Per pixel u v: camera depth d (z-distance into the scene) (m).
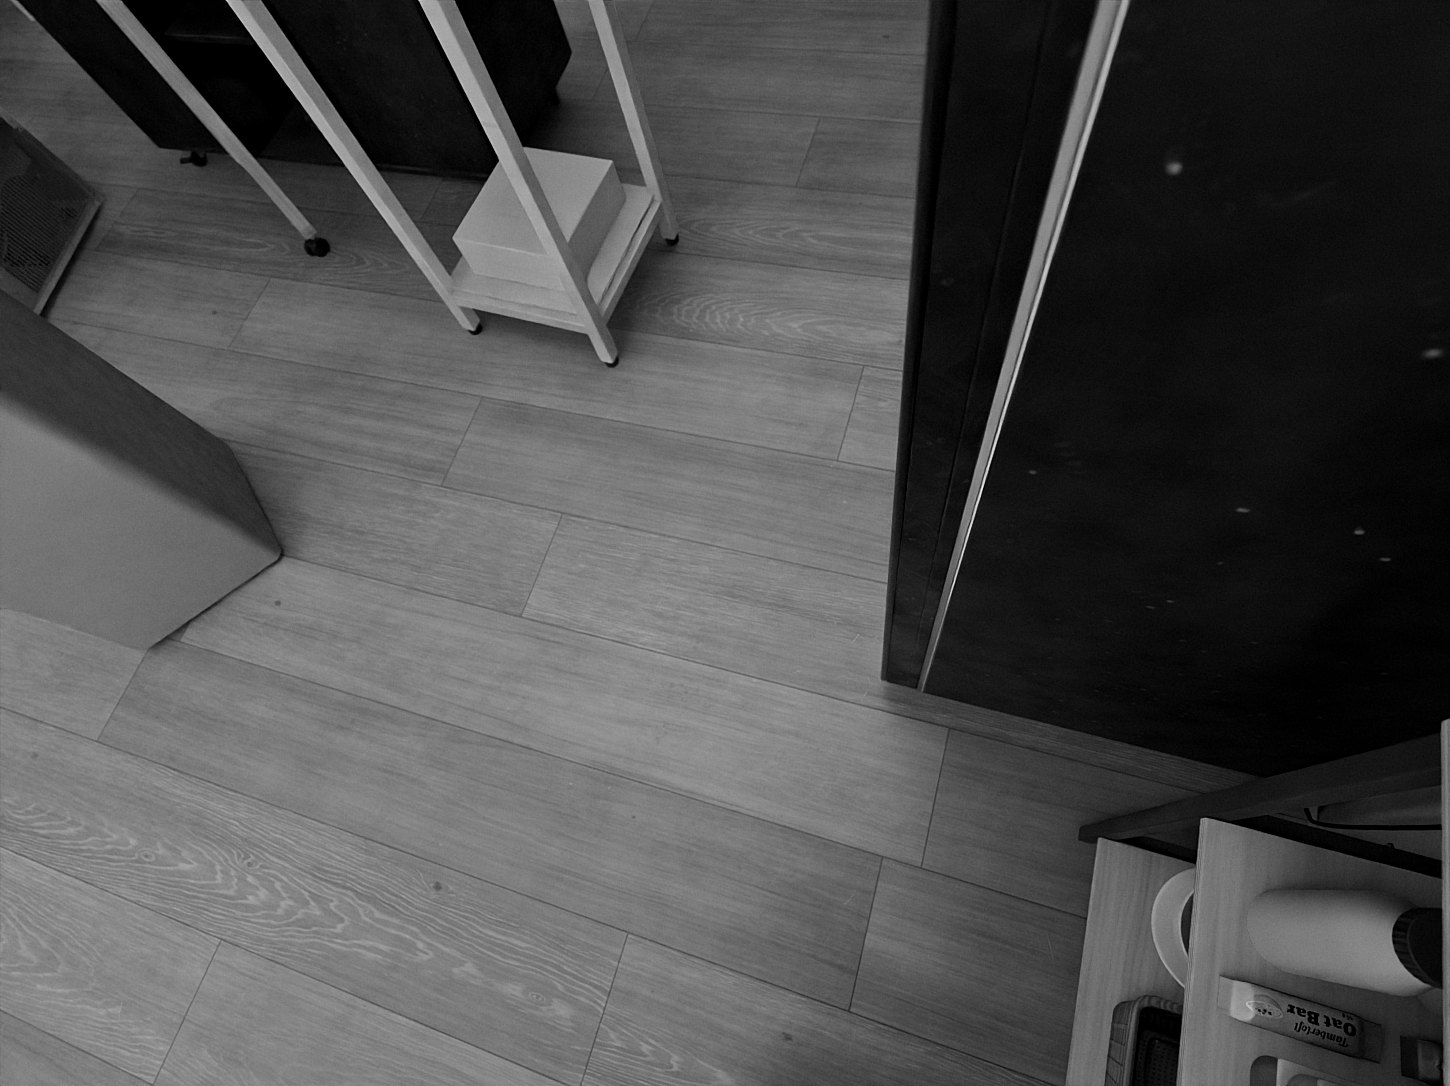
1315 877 0.721
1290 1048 0.677
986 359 0.476
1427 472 0.455
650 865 1.296
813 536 1.474
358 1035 1.268
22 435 1.151
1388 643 0.662
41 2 1.755
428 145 1.828
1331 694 0.798
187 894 1.402
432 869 1.350
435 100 1.695
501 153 1.201
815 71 1.948
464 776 1.404
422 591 1.562
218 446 1.703
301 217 1.876
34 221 2.022
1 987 1.392
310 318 1.900
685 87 2.001
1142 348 0.430
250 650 1.573
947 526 0.700
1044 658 0.953
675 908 1.265
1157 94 0.304
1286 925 0.646
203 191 2.149
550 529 1.570
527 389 1.713
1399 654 0.674
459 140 1.784
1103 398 0.478
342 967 1.312
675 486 1.562
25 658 1.653
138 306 2.014
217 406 1.839
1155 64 0.294
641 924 1.264
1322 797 0.575
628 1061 1.194
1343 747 0.935
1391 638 0.652
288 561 1.641
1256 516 0.546
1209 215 0.345
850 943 1.207
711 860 1.284
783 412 1.588
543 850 1.333
